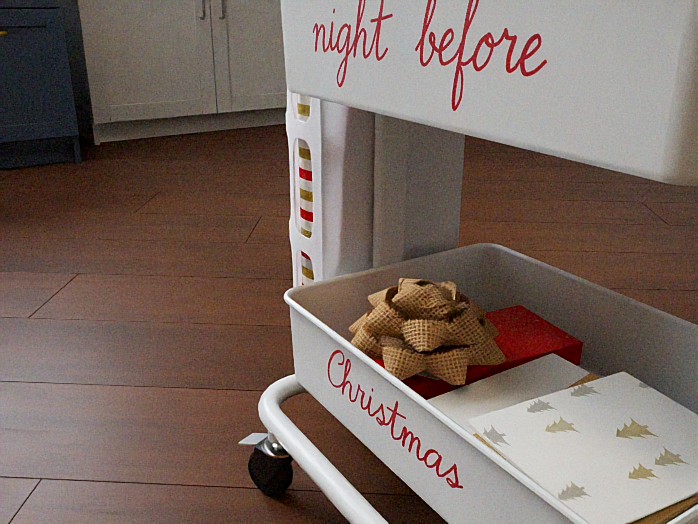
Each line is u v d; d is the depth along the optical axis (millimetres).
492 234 1453
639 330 645
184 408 837
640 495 409
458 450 468
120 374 911
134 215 1568
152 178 1885
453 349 557
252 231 1467
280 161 2086
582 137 333
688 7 274
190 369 924
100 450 759
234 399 856
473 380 607
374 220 719
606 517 392
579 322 705
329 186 689
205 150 2228
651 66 293
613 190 1788
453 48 395
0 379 898
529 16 343
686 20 276
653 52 291
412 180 745
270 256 1325
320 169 678
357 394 578
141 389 876
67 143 2057
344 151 685
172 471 726
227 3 2374
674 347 617
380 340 601
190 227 1489
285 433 634
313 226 715
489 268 802
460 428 455
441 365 555
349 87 499
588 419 482
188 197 1710
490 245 795
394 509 673
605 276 1237
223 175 1920
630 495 409
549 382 575
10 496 689
